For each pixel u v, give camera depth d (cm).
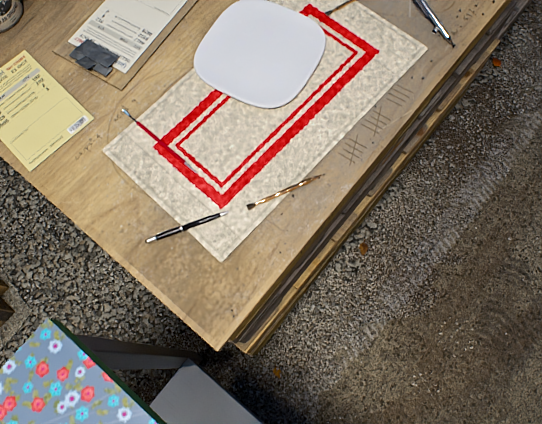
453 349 134.9
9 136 77.9
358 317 139.3
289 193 71.9
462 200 150.2
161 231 70.9
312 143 74.1
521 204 148.5
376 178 105.7
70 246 152.4
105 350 65.7
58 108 79.3
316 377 134.5
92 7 86.2
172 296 67.5
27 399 52.4
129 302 145.1
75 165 75.6
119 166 74.6
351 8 82.8
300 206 71.1
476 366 132.9
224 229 70.1
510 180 151.4
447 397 130.7
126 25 84.0
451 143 157.3
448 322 137.5
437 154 156.2
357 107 75.9
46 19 86.3
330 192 71.6
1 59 83.8
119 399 51.9
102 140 76.9
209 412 111.6
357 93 76.8
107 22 84.5
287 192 71.5
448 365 133.5
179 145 75.3
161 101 78.4
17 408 52.2
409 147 116.4
